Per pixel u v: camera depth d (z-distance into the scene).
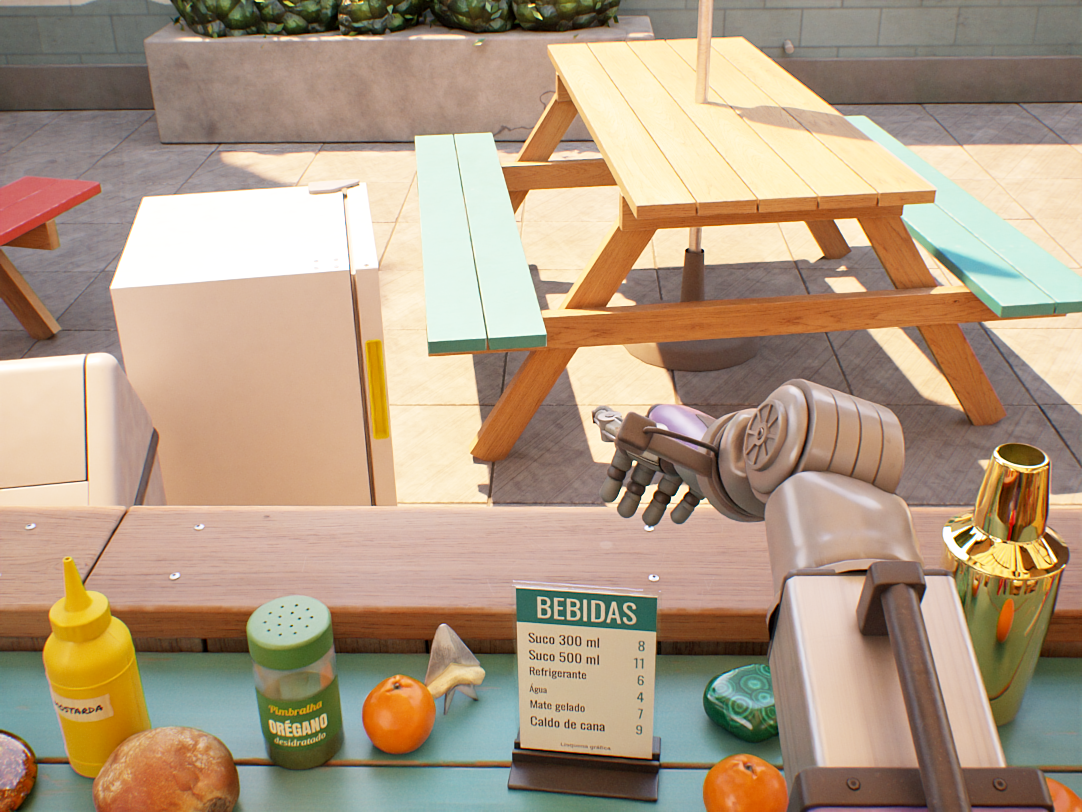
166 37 5.636
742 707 0.919
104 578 1.046
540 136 4.042
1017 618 0.871
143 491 1.884
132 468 1.846
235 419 2.159
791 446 0.601
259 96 5.697
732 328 3.004
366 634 1.015
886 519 0.560
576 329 2.955
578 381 3.538
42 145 5.845
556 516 1.122
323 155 5.623
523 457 3.154
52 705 0.977
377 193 5.114
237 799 0.885
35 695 0.987
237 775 0.876
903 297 3.020
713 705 0.930
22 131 6.075
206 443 2.170
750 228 4.670
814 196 2.687
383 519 1.121
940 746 0.433
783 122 3.226
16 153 5.724
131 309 2.033
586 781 0.890
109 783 0.837
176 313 2.051
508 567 1.052
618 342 2.984
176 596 1.022
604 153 3.048
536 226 4.720
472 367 3.629
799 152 2.979
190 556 1.073
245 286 2.052
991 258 3.134
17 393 1.758
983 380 3.206
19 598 1.022
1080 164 5.334
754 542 1.080
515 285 3.018
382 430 2.237
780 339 3.772
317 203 2.384
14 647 1.055
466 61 5.598
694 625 1.002
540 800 0.880
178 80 5.673
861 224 2.972
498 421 3.092
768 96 3.498
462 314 2.864
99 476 1.741
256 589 1.029
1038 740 0.926
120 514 1.137
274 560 1.066
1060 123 5.927
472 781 0.897
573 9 5.530
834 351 3.700
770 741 0.929
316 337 2.117
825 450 0.596
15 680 1.004
